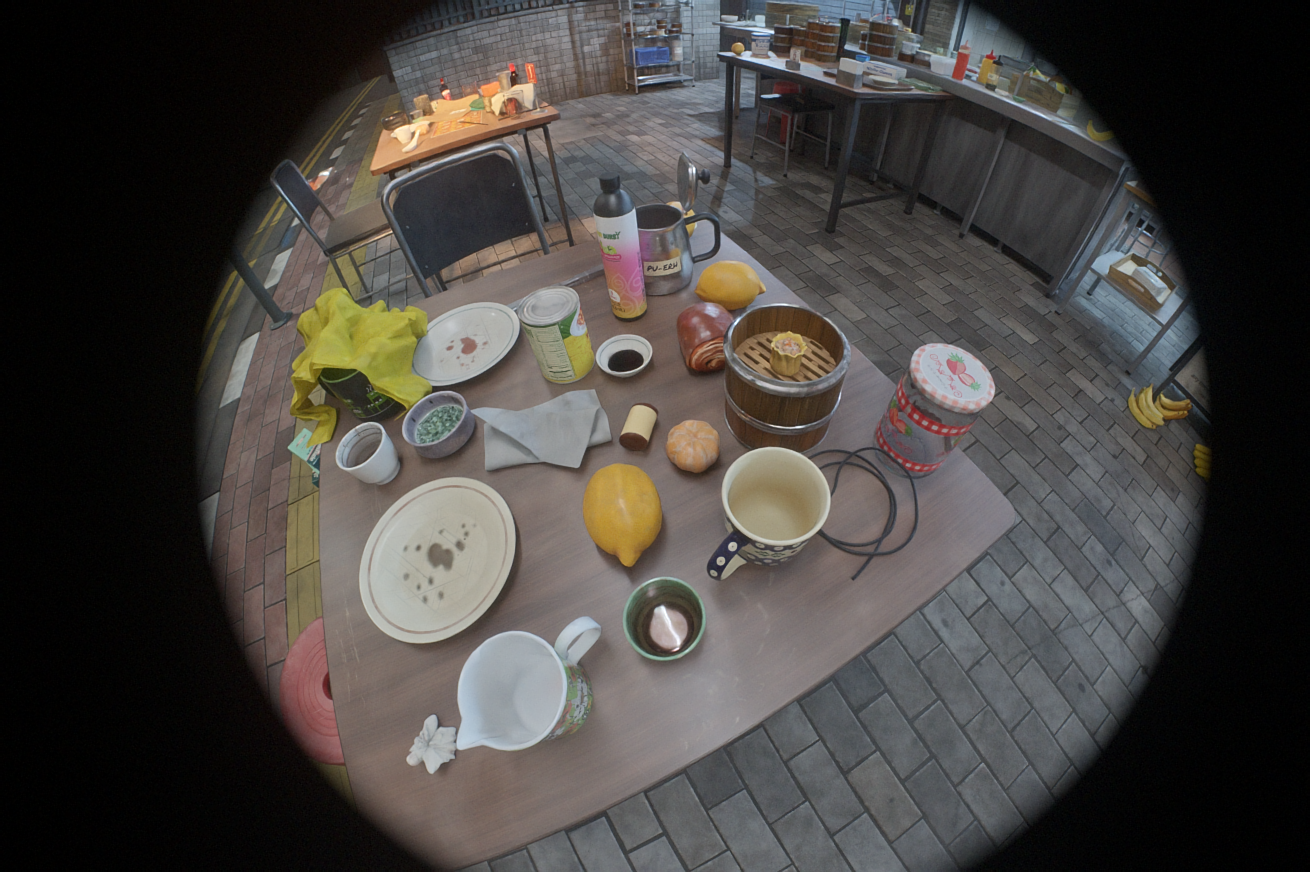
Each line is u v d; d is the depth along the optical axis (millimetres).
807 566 404
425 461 476
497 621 370
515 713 314
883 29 1897
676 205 704
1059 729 846
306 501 1255
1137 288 1525
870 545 415
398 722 309
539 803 281
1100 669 919
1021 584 1094
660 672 348
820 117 3036
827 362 455
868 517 434
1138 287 1528
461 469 470
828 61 2086
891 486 455
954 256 2155
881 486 455
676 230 593
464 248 1064
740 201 2480
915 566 400
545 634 365
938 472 465
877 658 1003
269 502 1246
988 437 1414
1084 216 1623
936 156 2214
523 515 436
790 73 1834
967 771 820
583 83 4292
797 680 342
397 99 6206
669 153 3024
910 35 2162
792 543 320
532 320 473
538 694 330
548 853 736
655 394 536
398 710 315
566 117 3845
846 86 1644
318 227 2675
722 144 3154
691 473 467
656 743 313
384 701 318
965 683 948
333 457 479
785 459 376
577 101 4310
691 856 747
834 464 470
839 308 1832
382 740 297
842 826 776
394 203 870
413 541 411
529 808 278
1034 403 1512
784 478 398
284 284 2177
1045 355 1685
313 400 1548
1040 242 1902
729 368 419
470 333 608
